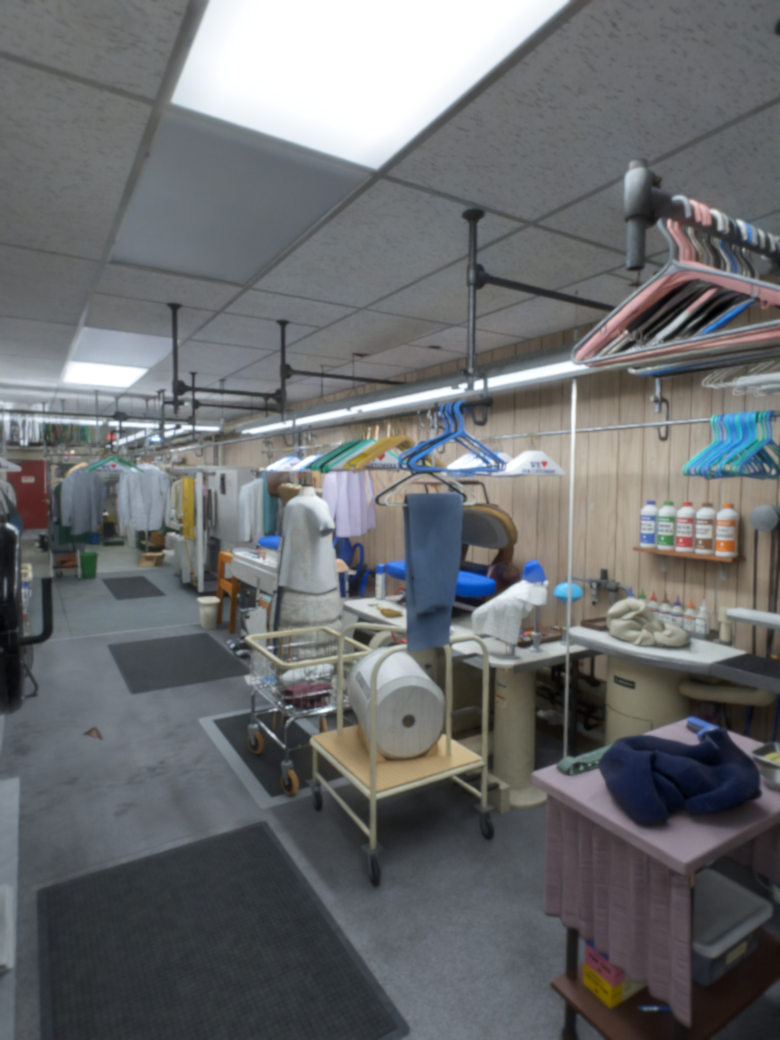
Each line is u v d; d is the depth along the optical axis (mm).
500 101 1401
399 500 5118
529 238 2188
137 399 6743
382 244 2249
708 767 1504
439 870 2410
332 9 1131
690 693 2497
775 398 2539
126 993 1817
